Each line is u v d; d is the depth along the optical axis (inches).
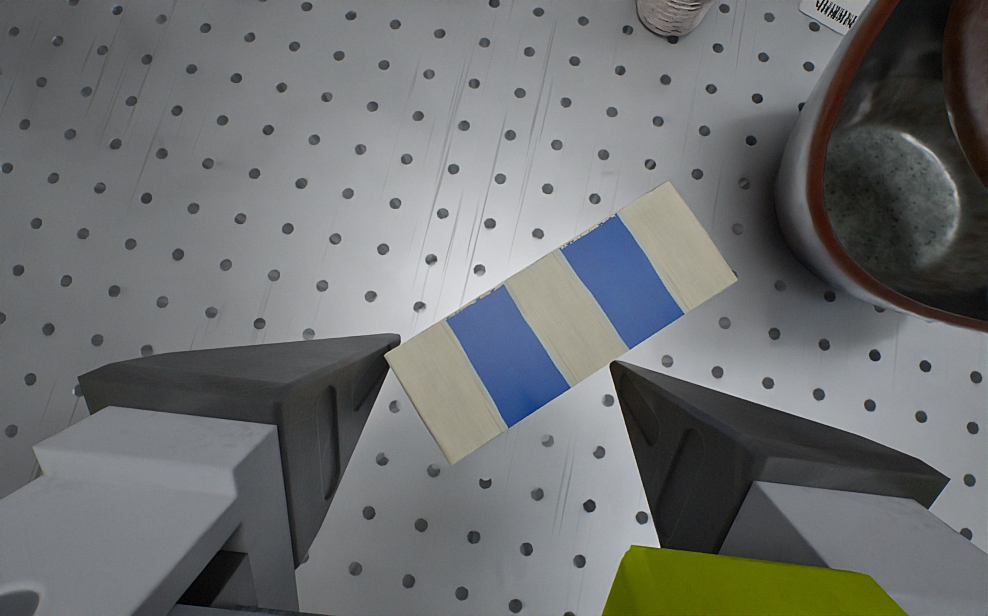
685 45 7.53
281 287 6.89
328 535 6.38
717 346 6.81
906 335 6.86
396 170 7.17
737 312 6.89
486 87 7.39
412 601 6.27
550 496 6.48
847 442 2.10
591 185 7.17
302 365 2.32
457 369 3.32
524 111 7.34
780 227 6.90
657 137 7.29
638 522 6.53
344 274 6.93
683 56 7.50
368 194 7.11
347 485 6.48
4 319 6.93
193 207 7.17
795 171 5.76
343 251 6.98
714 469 2.16
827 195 6.79
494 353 3.34
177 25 7.51
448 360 3.33
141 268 6.91
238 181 7.13
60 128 7.23
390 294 6.89
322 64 7.43
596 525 6.43
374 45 7.49
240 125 7.26
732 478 2.00
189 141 7.22
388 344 3.70
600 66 7.46
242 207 7.07
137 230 7.00
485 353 3.34
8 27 7.48
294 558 2.21
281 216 7.05
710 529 2.13
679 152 7.26
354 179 7.15
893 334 6.86
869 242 6.69
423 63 7.45
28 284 6.86
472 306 3.39
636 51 7.51
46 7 7.54
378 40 7.50
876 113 6.79
